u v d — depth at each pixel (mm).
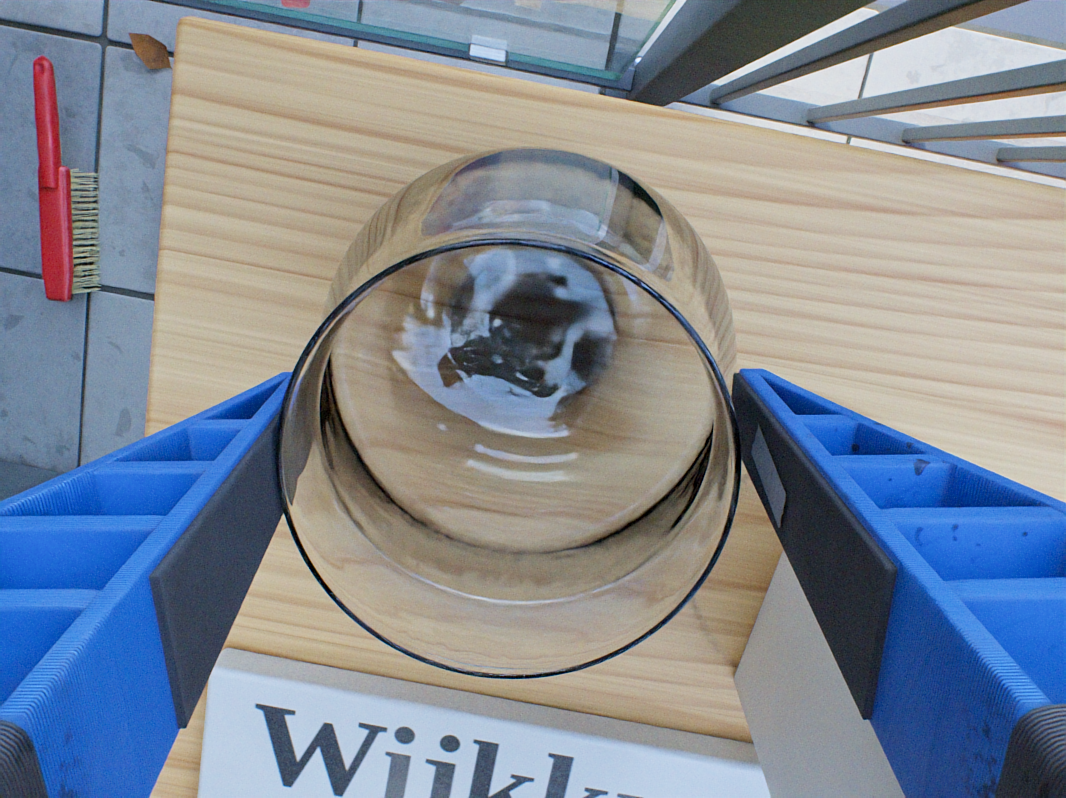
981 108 1035
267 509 116
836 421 119
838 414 122
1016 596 76
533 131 212
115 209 1098
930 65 1025
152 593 82
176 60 211
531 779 245
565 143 213
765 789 243
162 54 1045
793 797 188
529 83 210
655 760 242
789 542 113
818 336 223
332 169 216
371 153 215
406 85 210
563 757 243
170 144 216
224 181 217
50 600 76
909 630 80
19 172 1089
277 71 210
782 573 232
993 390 225
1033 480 231
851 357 224
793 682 204
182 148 216
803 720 193
